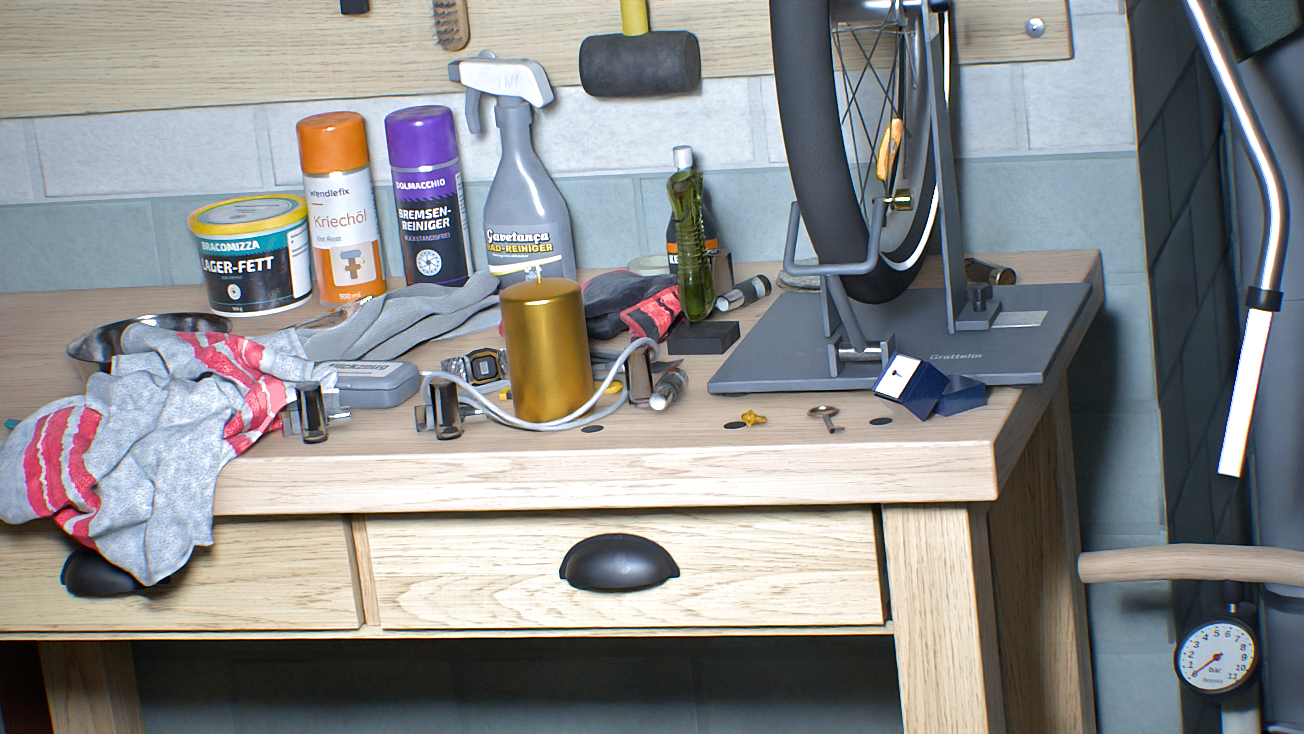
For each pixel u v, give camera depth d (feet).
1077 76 10.591
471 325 10.666
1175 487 11.125
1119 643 11.107
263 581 9.974
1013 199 10.760
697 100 10.935
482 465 9.475
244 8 11.177
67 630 10.199
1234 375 12.533
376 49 11.099
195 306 11.287
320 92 11.194
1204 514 11.719
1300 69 11.929
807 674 11.425
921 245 9.998
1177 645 10.087
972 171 10.768
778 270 10.886
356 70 11.138
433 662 11.773
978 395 9.338
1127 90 10.563
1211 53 11.015
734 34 10.770
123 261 11.635
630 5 10.671
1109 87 10.575
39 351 10.984
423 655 11.783
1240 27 11.623
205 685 12.040
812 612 9.549
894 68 9.711
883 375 9.334
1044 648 10.786
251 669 11.969
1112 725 11.191
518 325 9.554
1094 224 10.715
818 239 9.286
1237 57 11.651
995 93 10.676
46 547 10.132
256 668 11.963
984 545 9.504
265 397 9.799
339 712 11.927
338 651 11.866
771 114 10.885
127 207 11.572
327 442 9.717
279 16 11.153
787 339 9.969
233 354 9.953
